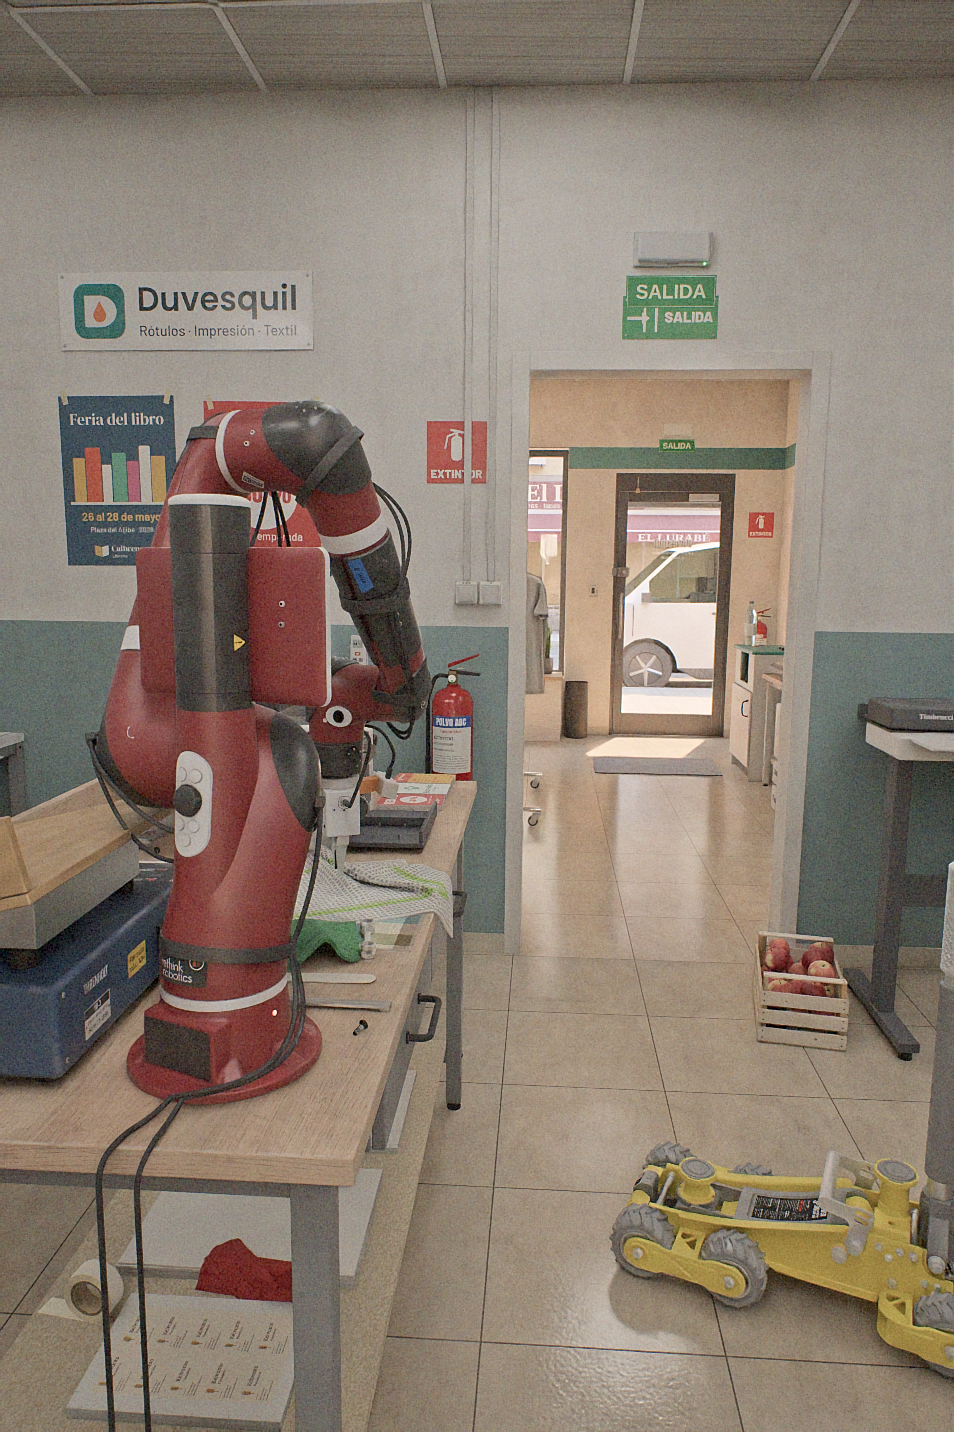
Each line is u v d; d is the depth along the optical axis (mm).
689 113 3111
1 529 3455
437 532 3359
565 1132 2426
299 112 3185
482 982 3307
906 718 2843
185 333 3308
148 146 3231
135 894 1239
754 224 3147
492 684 3425
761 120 3100
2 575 3480
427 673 1395
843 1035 2847
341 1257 1689
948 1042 1729
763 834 5221
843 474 3244
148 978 1193
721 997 3209
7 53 2959
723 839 5115
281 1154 881
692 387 7898
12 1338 1759
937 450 3214
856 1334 1789
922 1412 1623
